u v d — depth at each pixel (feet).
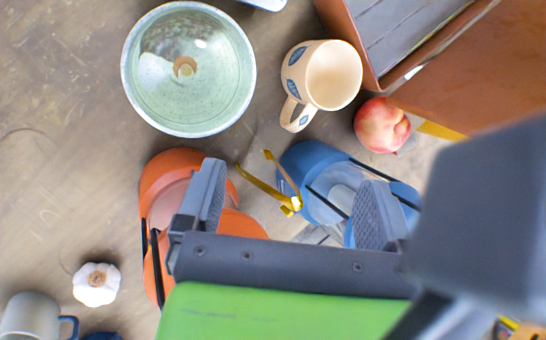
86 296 1.135
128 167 1.196
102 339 1.371
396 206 0.483
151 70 1.031
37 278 1.181
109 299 1.185
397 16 1.306
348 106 1.560
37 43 0.896
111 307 1.395
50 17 0.884
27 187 1.045
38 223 1.109
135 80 0.968
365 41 1.285
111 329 1.441
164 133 1.210
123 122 1.125
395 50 1.373
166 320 0.287
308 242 5.429
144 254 0.811
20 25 0.846
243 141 1.376
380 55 1.347
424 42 1.471
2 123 0.930
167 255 0.380
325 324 0.303
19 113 0.947
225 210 0.762
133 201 1.257
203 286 0.319
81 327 1.361
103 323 1.408
